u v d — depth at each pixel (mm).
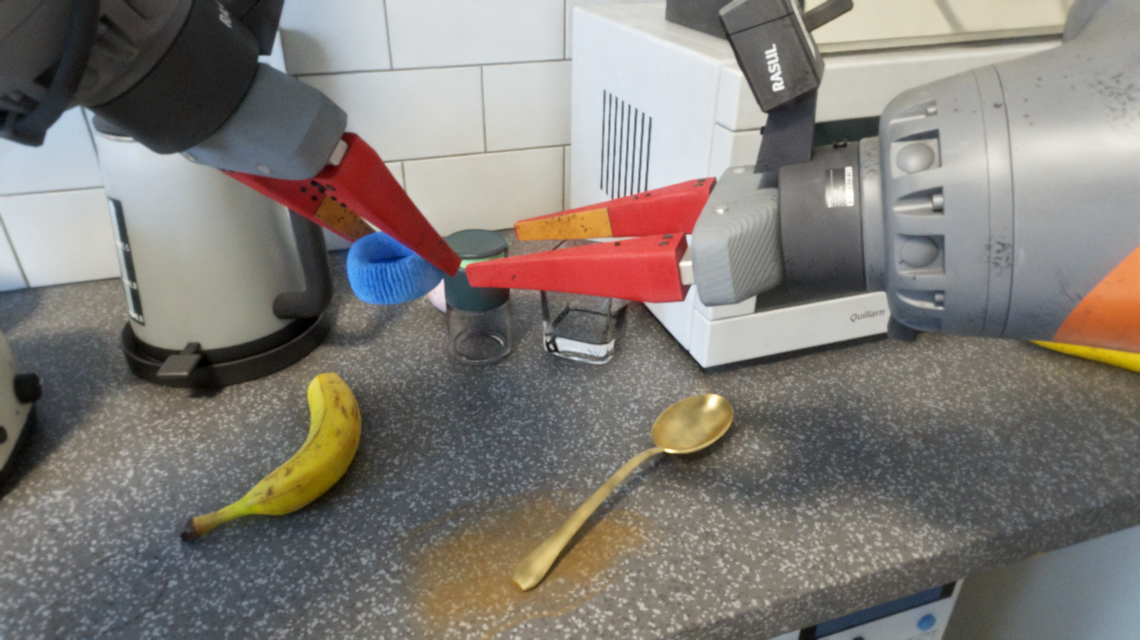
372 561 484
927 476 559
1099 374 680
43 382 659
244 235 628
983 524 518
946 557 502
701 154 600
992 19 606
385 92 832
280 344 682
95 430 601
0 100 238
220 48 273
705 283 290
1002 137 246
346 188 305
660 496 538
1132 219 229
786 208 291
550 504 530
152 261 612
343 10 780
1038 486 551
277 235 659
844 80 562
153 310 632
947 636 1070
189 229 603
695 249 285
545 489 543
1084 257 239
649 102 674
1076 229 237
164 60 259
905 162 263
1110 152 231
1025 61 263
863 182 280
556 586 468
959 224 252
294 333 692
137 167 581
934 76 587
